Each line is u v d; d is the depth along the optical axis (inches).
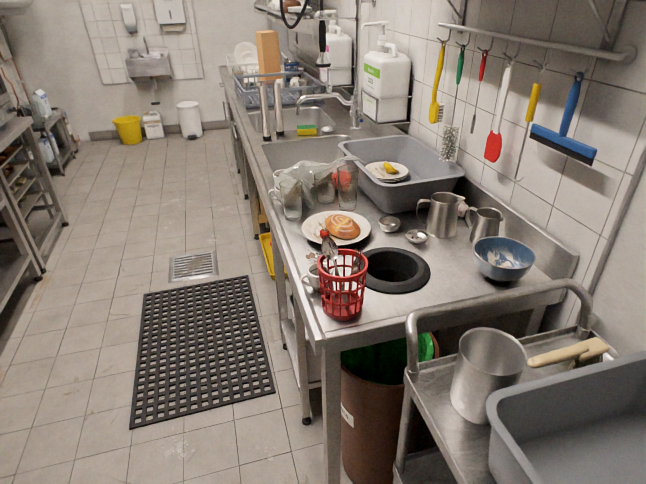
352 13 86.14
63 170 160.37
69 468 62.28
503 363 32.32
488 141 46.45
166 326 86.94
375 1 74.17
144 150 178.03
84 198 139.50
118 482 60.45
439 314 34.66
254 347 81.63
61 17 164.26
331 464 47.40
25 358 80.57
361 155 65.98
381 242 49.03
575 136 37.90
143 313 90.37
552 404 28.26
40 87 174.00
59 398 72.75
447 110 57.55
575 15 35.95
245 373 76.33
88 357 80.58
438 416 31.59
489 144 46.36
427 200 49.12
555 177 40.91
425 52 60.75
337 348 36.86
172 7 168.55
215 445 65.05
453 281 42.61
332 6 97.70
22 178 109.79
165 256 109.65
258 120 98.84
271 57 120.69
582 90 36.44
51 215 118.42
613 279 36.78
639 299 34.69
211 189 144.19
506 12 43.80
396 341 56.35
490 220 46.07
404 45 66.60
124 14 166.07
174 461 62.98
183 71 185.15
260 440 65.66
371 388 45.54
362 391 47.03
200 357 80.06
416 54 63.36
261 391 72.92
